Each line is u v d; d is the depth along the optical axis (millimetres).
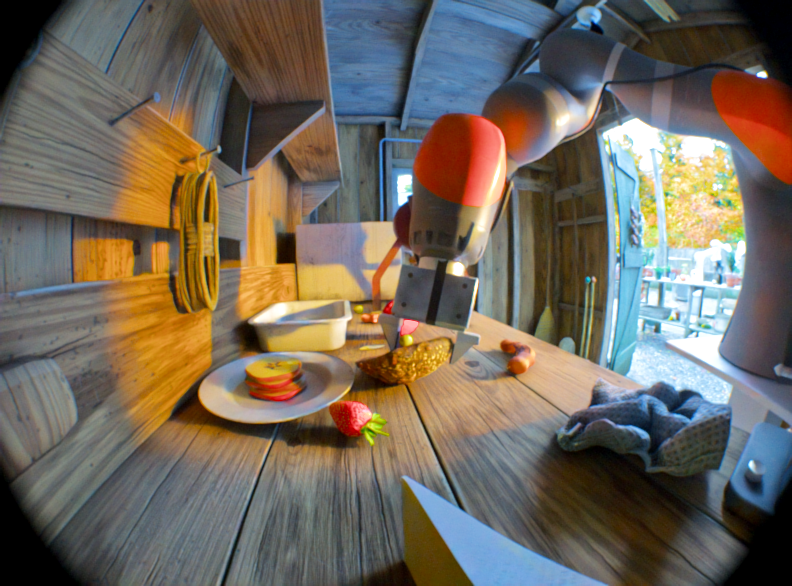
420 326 586
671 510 64
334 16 867
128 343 146
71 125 62
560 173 1813
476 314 689
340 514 120
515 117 314
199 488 115
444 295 292
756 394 97
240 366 306
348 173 1647
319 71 353
